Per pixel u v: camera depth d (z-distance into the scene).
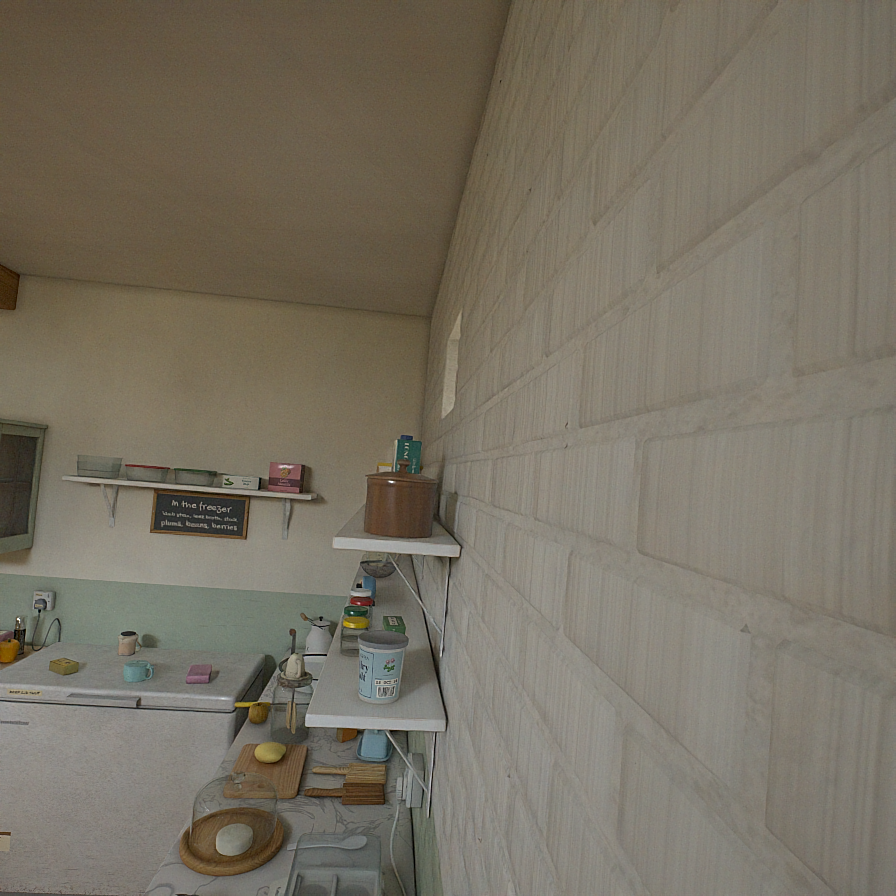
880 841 0.140
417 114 1.302
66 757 2.150
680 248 0.280
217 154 1.540
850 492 0.161
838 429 0.169
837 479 0.167
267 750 1.685
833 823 0.156
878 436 0.154
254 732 1.917
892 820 0.138
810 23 0.194
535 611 0.496
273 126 1.391
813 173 0.192
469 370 1.115
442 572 1.288
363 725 0.960
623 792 0.289
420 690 1.100
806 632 0.178
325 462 2.904
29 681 2.178
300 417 2.899
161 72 1.218
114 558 2.778
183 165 1.611
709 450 0.238
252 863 1.257
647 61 0.347
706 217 0.256
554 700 0.412
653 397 0.295
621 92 0.384
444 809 0.921
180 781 2.191
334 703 1.004
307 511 2.885
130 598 2.778
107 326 2.815
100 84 1.272
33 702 2.153
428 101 1.252
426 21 1.027
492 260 0.927
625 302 0.352
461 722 0.828
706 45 0.269
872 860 0.142
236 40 1.109
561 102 0.551
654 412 0.299
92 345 2.804
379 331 2.959
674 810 0.239
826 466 0.172
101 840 2.152
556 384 0.484
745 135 0.230
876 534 0.151
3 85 1.296
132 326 2.828
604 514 0.349
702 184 0.262
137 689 2.202
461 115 1.293
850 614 0.158
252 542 2.851
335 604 2.882
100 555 2.771
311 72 1.187
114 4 1.035
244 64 1.176
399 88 1.217
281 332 2.905
